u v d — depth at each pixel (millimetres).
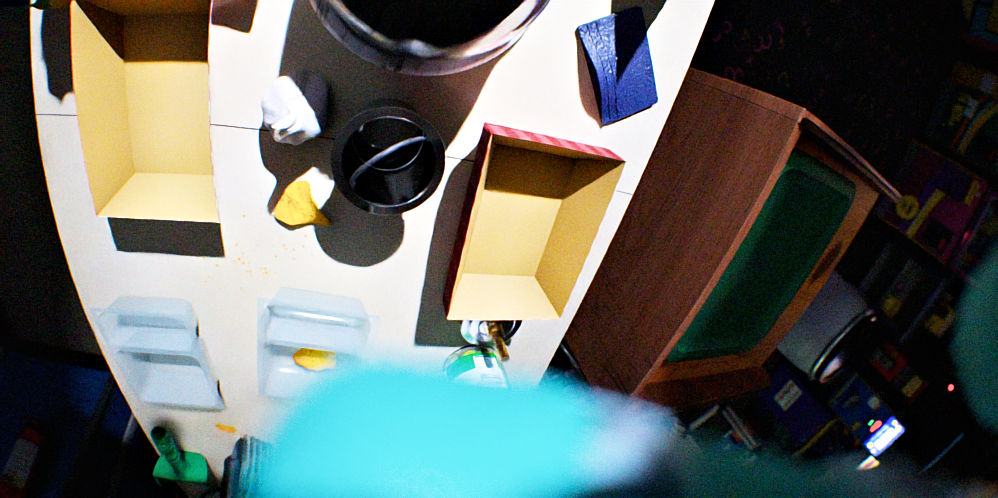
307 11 249
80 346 1252
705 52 1418
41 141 201
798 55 1543
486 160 296
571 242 387
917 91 2003
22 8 300
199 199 276
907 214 2313
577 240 381
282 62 264
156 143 257
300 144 307
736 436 4272
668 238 555
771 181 408
